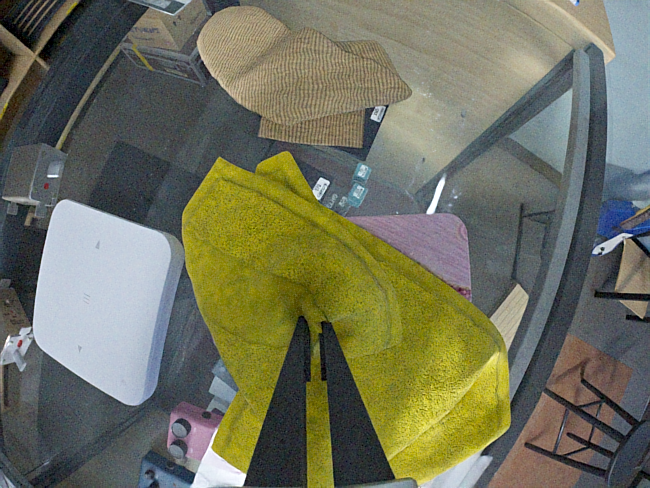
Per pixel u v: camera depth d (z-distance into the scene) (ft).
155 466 1.172
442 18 1.028
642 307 3.220
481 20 0.933
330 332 0.403
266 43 0.599
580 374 3.545
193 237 0.521
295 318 0.454
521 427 0.566
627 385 3.517
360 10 1.188
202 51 0.597
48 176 0.531
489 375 0.544
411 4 1.029
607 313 3.639
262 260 0.472
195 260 0.501
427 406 0.470
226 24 0.596
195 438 1.171
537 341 0.598
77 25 2.780
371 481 0.206
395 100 0.559
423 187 2.979
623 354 3.574
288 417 0.274
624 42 1.252
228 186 0.559
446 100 1.572
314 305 0.422
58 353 0.479
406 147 2.365
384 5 1.099
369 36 1.348
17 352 0.492
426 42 1.217
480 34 1.007
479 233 3.728
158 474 1.163
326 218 0.519
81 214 0.505
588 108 0.655
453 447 0.517
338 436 0.252
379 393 0.478
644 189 2.500
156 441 2.462
